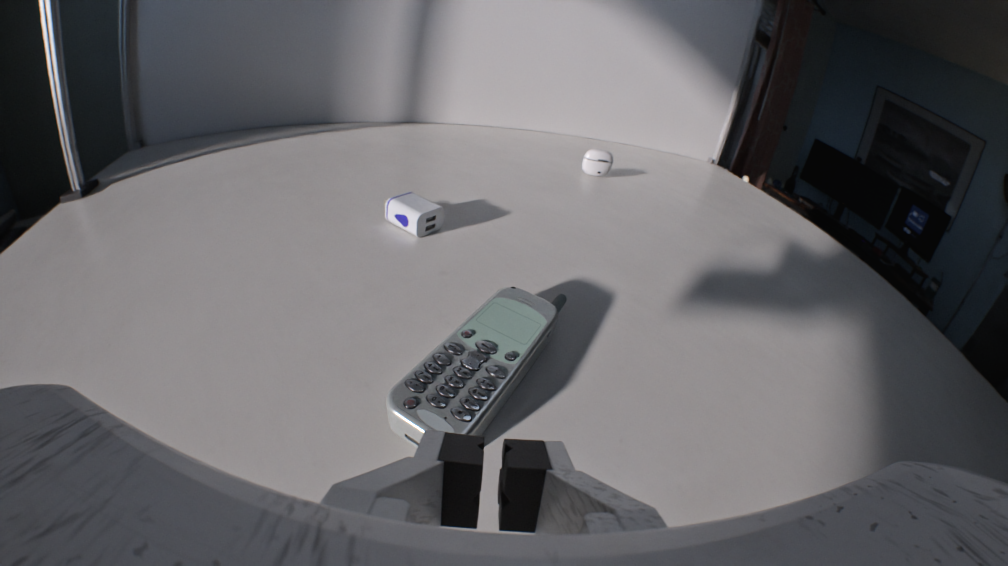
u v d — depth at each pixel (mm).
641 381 237
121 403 126
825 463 186
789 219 779
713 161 1140
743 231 570
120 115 715
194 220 297
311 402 177
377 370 206
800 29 1538
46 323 130
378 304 254
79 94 554
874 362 307
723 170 1098
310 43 562
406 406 164
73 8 370
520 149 686
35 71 381
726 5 794
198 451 130
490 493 158
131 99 416
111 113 686
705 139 1092
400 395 169
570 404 213
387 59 649
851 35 1639
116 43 557
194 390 156
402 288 274
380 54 637
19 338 106
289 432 158
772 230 635
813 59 1872
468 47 695
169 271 227
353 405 183
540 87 810
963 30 623
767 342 302
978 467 155
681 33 823
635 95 908
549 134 875
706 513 158
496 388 184
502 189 483
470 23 662
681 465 184
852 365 294
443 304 268
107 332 157
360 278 274
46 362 110
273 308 227
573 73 814
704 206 634
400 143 600
